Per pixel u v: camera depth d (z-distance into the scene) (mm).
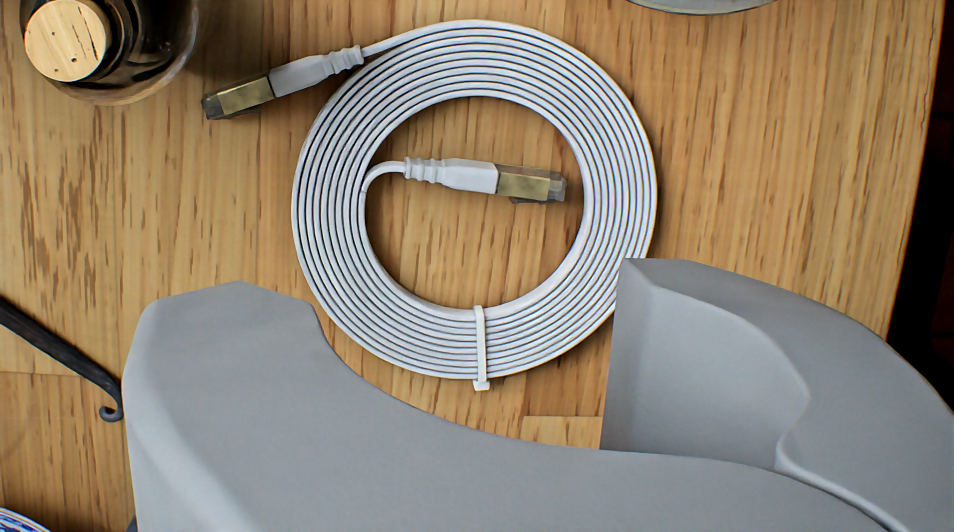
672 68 285
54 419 313
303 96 285
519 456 93
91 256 297
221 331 128
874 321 312
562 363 312
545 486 88
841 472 88
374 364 310
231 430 98
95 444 316
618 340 169
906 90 289
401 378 312
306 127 288
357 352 309
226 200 294
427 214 296
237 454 94
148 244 297
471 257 301
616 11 280
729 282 146
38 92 282
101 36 179
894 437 93
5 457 317
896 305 1181
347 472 91
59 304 302
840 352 112
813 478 88
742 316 125
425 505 86
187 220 295
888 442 92
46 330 301
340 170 285
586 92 281
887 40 284
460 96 280
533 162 293
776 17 282
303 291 302
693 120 290
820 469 89
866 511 83
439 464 92
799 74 287
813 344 114
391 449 94
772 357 115
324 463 92
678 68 286
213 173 291
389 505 86
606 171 287
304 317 131
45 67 180
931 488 84
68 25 178
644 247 294
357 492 88
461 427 98
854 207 300
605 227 293
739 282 146
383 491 88
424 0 278
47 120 285
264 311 136
